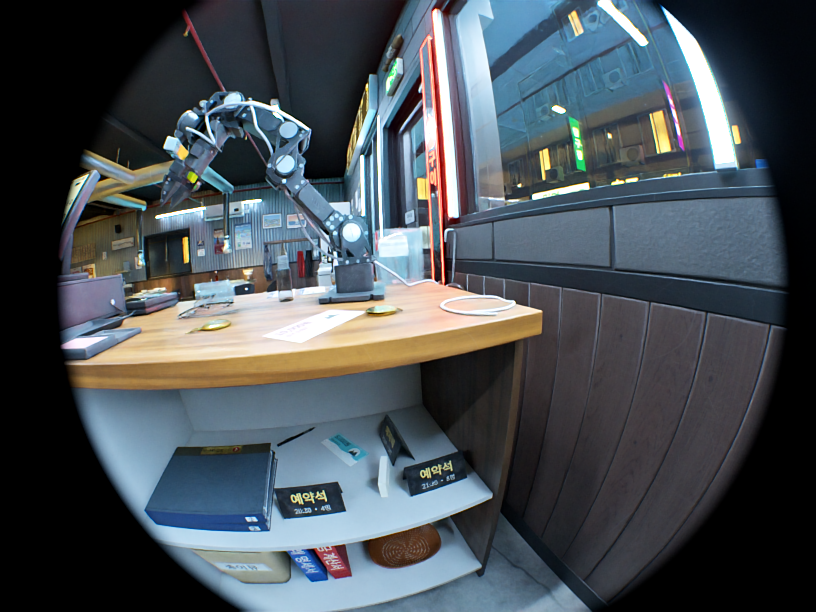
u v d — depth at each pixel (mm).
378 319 355
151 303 421
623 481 353
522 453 685
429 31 941
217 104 341
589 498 427
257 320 363
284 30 1248
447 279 1099
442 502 445
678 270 287
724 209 199
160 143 2120
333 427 721
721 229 209
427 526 641
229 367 215
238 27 1037
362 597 396
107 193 1946
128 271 3939
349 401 772
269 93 2065
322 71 1927
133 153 1981
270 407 681
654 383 327
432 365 739
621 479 359
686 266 273
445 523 684
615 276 407
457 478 505
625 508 329
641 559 243
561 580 430
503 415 425
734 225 188
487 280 825
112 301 371
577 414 498
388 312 374
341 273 524
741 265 185
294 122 397
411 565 489
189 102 1661
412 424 745
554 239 548
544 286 594
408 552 565
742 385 175
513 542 635
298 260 5675
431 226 1147
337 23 1320
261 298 588
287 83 1972
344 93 2410
